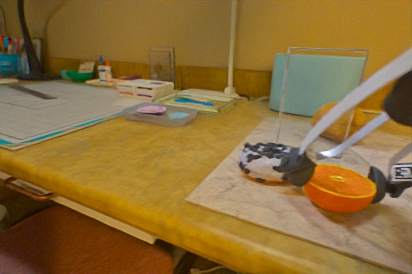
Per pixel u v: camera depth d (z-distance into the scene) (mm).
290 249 210
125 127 497
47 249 581
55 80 1055
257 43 751
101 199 286
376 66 638
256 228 233
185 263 961
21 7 997
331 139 448
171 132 475
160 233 257
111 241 608
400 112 146
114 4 934
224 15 766
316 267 195
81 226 656
